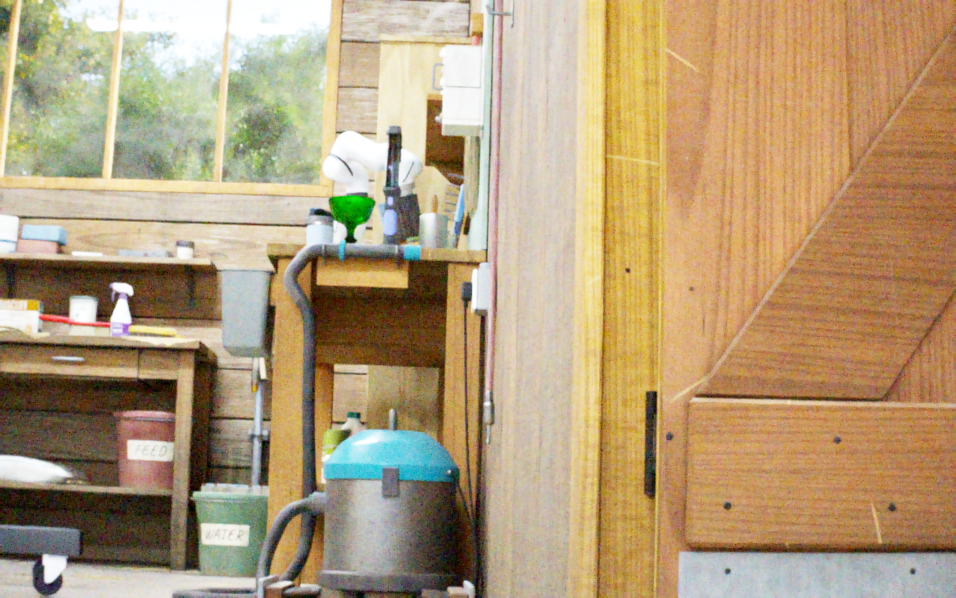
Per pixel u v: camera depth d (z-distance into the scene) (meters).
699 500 1.228
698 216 1.280
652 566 1.281
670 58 1.300
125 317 5.857
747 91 1.299
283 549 3.605
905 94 1.307
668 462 1.248
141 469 5.512
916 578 1.243
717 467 1.232
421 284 4.066
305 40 20.260
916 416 1.247
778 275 1.276
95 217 6.049
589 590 1.264
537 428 1.989
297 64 19.871
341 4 6.231
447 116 3.802
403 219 4.071
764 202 1.285
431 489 3.288
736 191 1.285
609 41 1.348
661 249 1.292
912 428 1.245
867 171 1.278
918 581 1.242
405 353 4.457
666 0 1.308
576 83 1.617
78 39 23.964
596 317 1.298
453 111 3.805
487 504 3.269
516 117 2.690
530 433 2.103
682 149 1.288
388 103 5.057
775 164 1.290
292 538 3.610
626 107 1.340
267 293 3.766
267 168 19.531
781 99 1.299
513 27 2.889
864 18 1.315
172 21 25.808
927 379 1.270
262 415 5.863
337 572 3.255
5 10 23.449
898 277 1.266
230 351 3.830
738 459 1.234
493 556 2.965
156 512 5.891
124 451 5.543
